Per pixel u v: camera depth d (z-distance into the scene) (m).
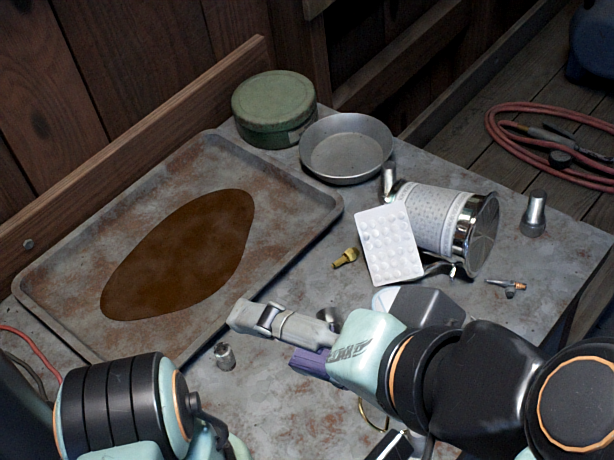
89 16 0.988
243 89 1.095
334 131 1.075
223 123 1.132
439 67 1.861
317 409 0.797
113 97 1.083
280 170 1.012
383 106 1.726
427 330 0.293
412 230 0.865
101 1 0.992
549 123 1.706
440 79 1.896
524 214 0.916
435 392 0.273
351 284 0.902
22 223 0.916
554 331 0.865
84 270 0.963
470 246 0.824
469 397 0.257
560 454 0.216
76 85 1.021
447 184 0.993
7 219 0.921
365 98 1.554
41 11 0.929
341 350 0.310
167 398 0.462
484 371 0.258
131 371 0.470
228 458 0.573
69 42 0.983
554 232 0.918
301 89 1.078
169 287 0.926
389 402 0.298
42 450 0.548
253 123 1.044
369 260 0.891
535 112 1.764
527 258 0.897
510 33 1.840
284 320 0.351
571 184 1.608
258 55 1.121
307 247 0.949
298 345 0.342
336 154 1.051
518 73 1.875
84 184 0.966
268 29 1.286
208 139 1.081
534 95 1.813
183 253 0.961
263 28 1.274
